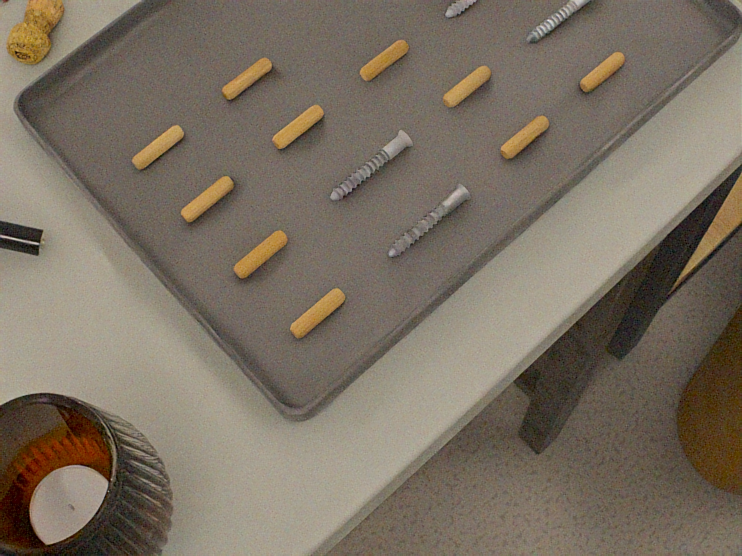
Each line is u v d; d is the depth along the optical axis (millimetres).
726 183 875
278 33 534
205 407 466
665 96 503
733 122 518
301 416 450
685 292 1390
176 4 541
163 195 500
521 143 501
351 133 512
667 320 1376
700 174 507
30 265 491
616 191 504
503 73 524
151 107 518
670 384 1345
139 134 513
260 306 480
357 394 468
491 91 520
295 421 464
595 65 526
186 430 462
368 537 1277
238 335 475
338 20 536
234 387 469
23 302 484
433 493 1297
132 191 501
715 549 1268
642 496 1293
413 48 530
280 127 513
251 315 478
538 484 1300
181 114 517
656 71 525
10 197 504
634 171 507
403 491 1298
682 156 511
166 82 524
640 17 537
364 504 452
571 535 1277
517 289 485
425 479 1303
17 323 480
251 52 530
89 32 540
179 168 506
